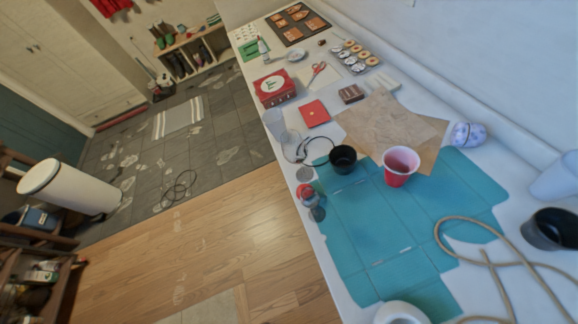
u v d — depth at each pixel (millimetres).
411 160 611
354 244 608
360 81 987
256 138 2035
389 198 654
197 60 3007
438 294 501
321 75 1088
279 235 1449
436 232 565
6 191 1819
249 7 1693
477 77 670
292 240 1407
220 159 2006
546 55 495
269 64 1285
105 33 2615
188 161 2109
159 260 1585
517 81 572
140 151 2417
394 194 657
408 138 751
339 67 1087
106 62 2422
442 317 478
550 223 510
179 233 1670
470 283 499
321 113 918
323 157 803
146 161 2287
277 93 997
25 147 2094
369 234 612
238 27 1771
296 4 1668
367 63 1011
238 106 2398
